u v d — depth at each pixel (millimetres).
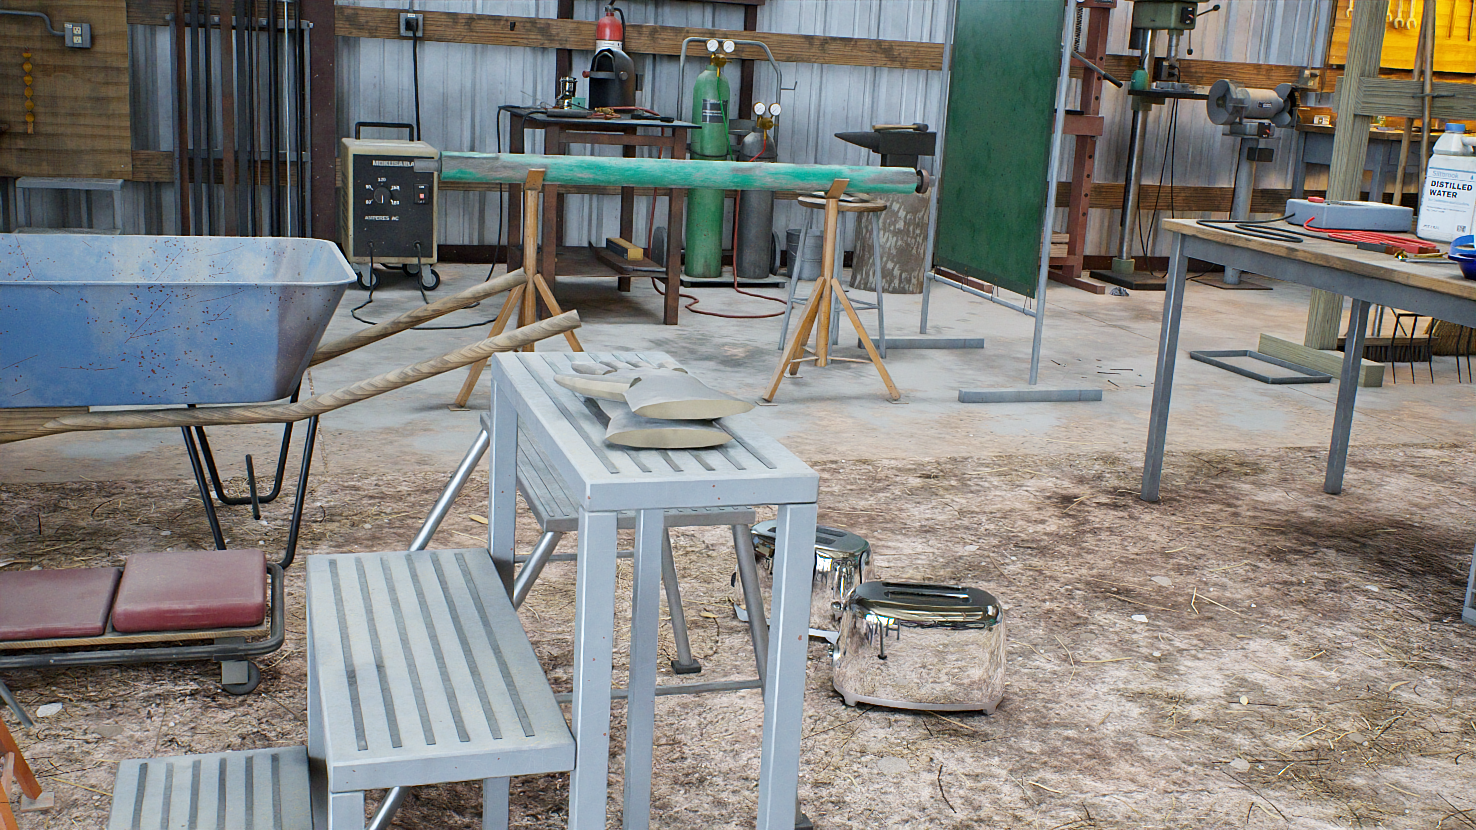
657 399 1443
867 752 2527
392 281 6944
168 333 2974
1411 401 5623
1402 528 3998
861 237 7499
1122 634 3125
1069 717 2710
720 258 7395
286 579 3155
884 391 5262
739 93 7894
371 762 1334
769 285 7491
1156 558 3629
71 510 3509
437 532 3507
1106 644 3066
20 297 2840
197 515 3526
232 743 2426
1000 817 2335
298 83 6951
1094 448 4642
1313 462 4639
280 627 2657
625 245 6711
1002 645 2687
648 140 6059
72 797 2230
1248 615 3280
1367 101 5817
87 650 2746
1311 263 3469
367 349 5446
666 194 7698
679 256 6209
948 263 5846
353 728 1391
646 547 1940
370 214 6545
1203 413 5215
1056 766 2517
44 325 2888
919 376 5547
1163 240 8877
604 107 6854
